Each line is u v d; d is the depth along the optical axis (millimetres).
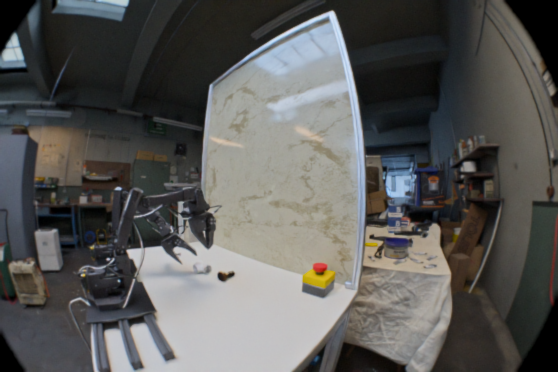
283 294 431
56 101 1706
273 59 659
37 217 1573
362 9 1393
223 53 2576
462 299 910
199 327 274
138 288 331
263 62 700
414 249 758
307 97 553
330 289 426
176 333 241
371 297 607
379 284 596
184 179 4618
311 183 547
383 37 1819
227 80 892
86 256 1888
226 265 633
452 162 2043
